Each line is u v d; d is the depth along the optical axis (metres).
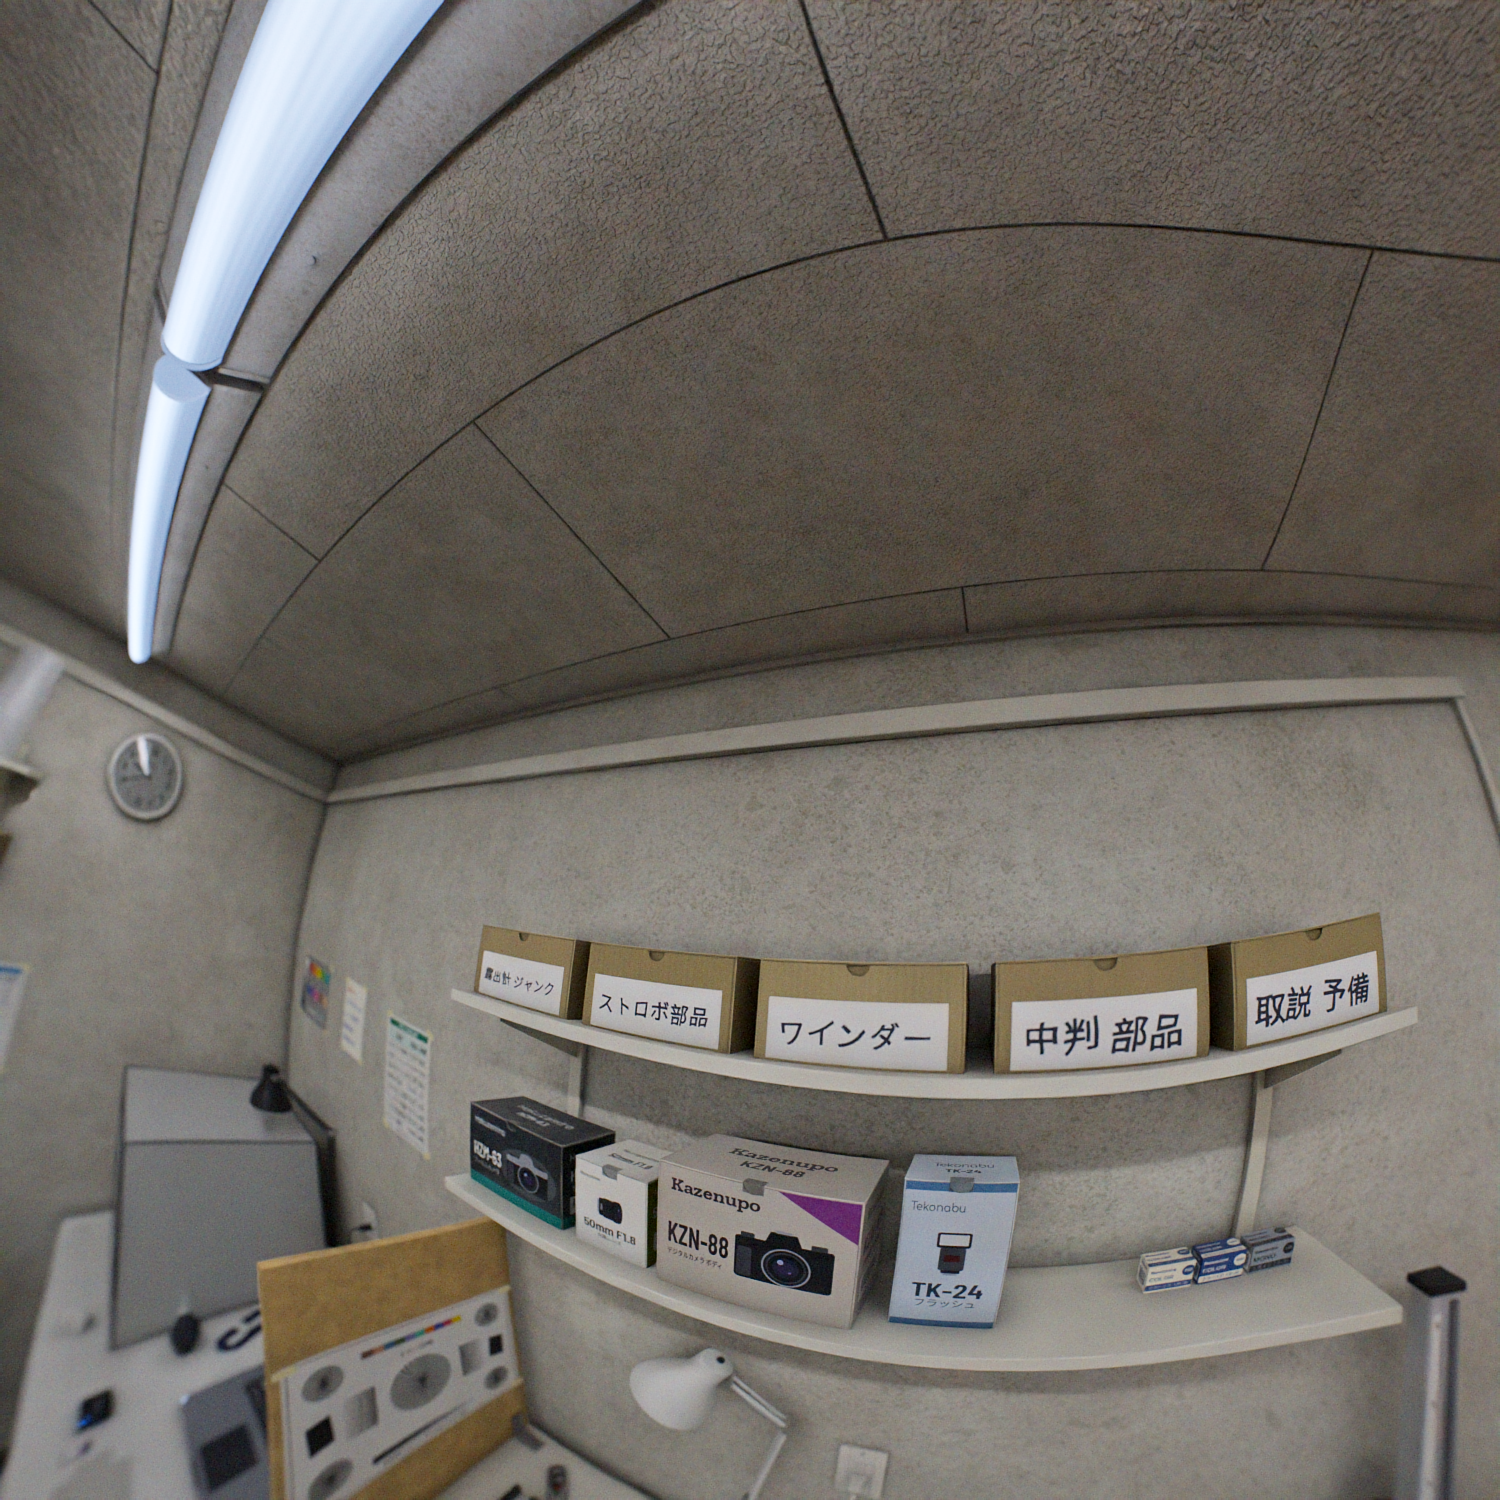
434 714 1.044
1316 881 0.419
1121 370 0.304
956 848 0.614
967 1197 0.333
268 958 1.026
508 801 0.941
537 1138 0.466
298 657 0.776
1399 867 0.361
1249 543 0.446
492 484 0.472
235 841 0.977
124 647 0.565
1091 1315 0.237
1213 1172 0.336
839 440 0.439
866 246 0.243
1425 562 0.323
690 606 0.701
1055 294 0.252
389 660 0.818
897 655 0.758
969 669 0.707
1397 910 0.344
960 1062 0.364
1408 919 0.331
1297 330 0.182
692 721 0.844
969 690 0.694
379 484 0.432
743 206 0.209
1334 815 0.433
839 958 0.609
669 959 0.489
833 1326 0.283
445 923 0.880
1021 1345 0.220
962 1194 0.336
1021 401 0.367
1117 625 0.639
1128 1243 0.336
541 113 0.106
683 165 0.168
